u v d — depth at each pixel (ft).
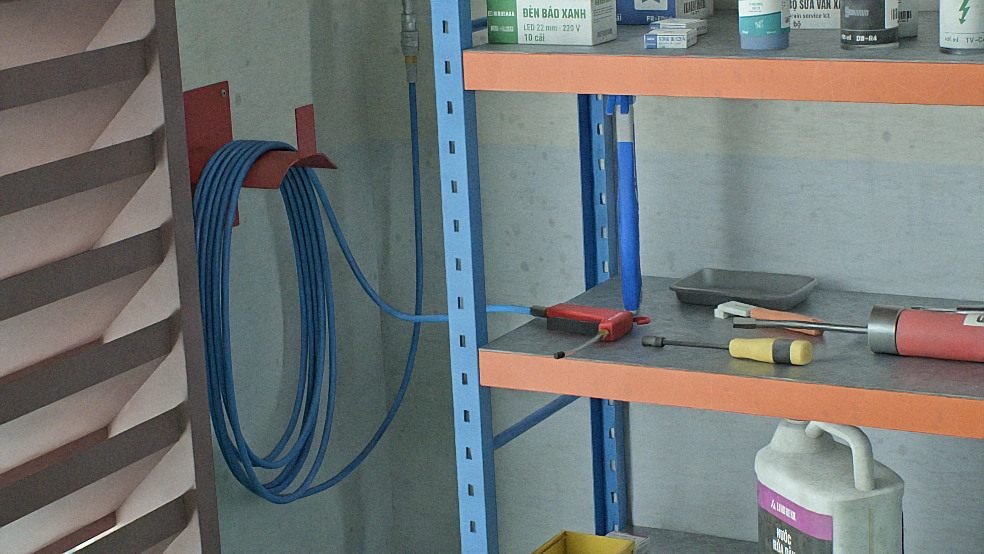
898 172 9.361
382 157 10.625
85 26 8.203
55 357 8.467
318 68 10.199
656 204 9.959
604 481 10.415
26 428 7.958
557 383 8.816
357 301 10.649
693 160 9.818
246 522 9.936
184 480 8.647
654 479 10.301
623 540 9.519
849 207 9.507
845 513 8.495
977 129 9.149
